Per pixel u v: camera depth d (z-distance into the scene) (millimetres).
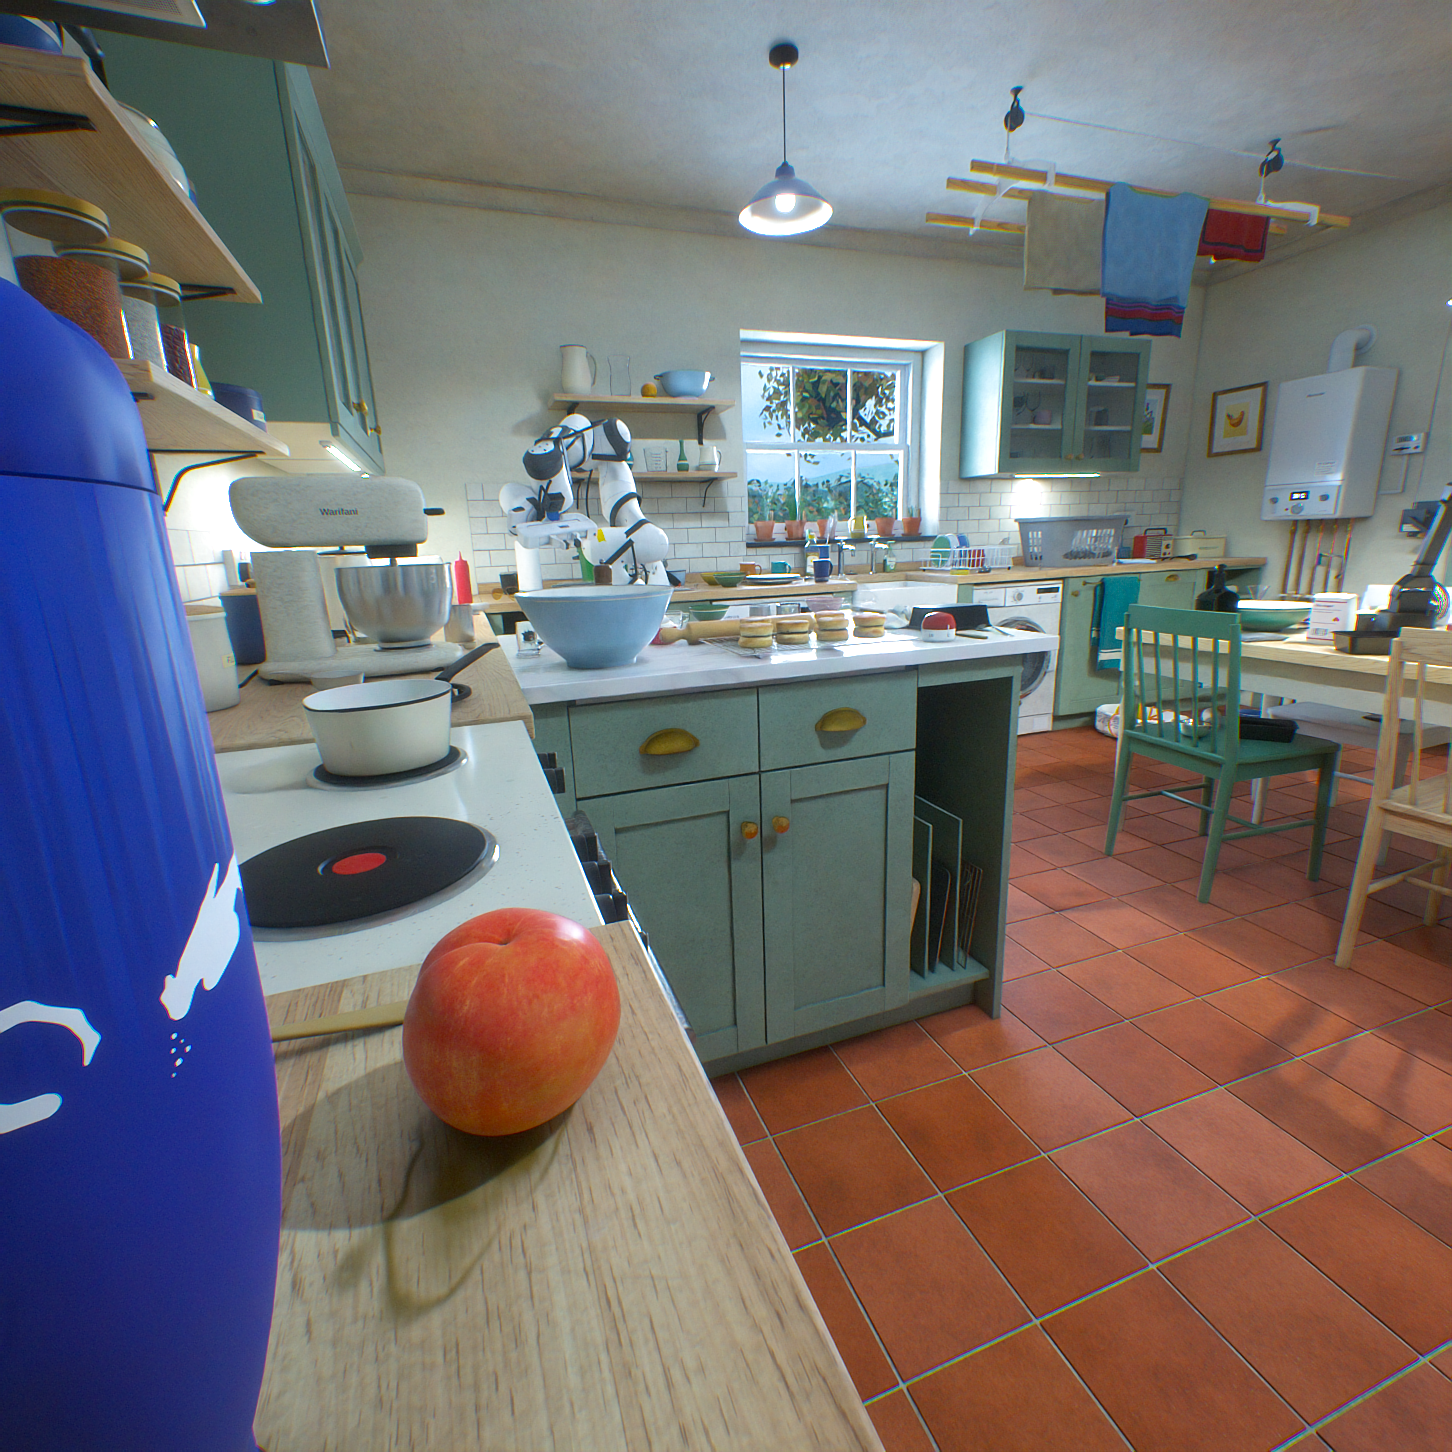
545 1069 262
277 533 1256
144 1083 108
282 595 1282
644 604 1270
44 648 95
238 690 1111
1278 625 2360
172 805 113
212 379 1611
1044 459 4012
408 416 3212
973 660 1499
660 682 1254
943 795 1823
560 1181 264
